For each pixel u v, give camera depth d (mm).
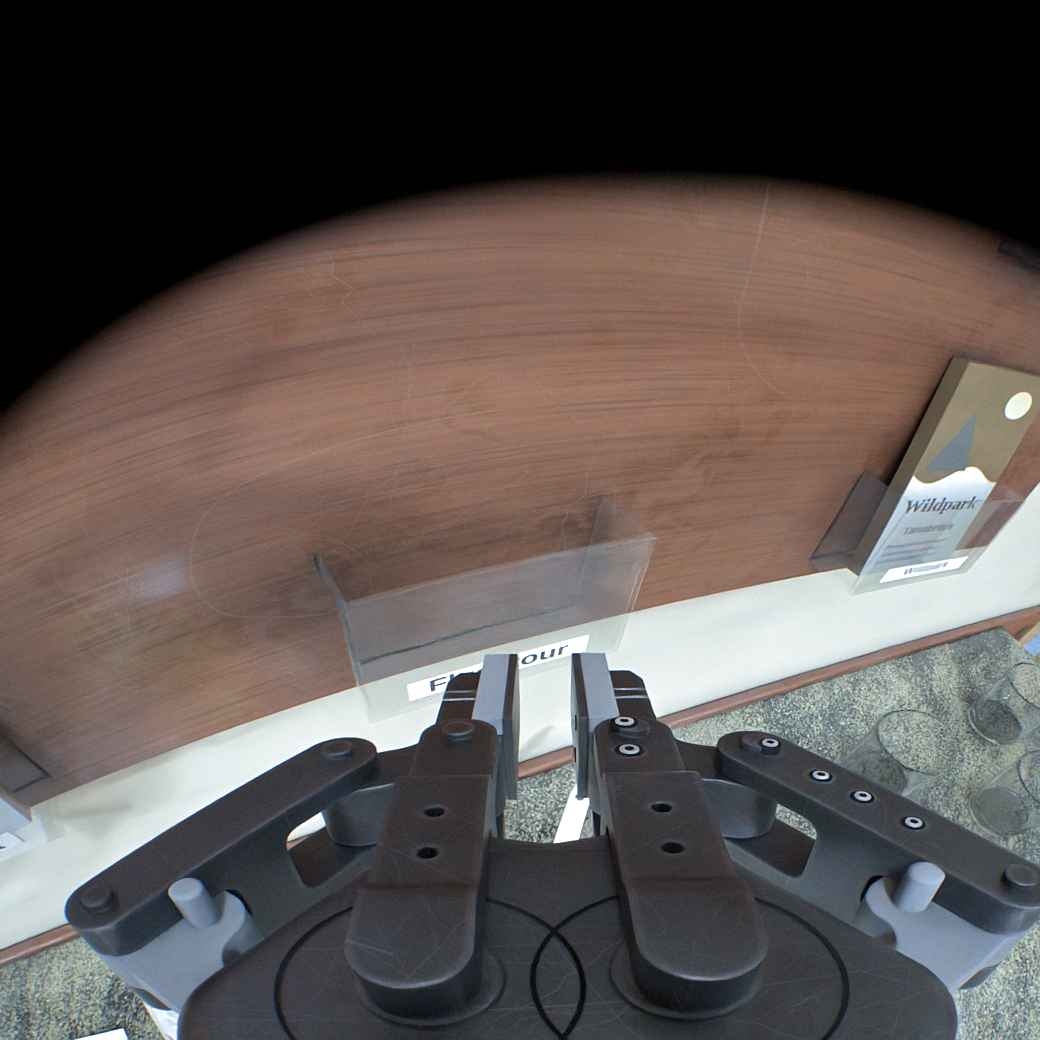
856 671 722
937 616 719
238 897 88
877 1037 63
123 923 68
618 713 122
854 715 687
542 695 489
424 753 105
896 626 690
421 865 75
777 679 682
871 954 73
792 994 68
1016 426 333
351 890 78
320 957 68
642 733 112
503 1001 65
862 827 94
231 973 64
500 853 87
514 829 557
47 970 400
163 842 81
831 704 689
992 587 707
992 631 818
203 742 337
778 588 491
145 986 71
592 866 85
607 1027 63
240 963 66
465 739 110
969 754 689
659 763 106
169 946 73
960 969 79
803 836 121
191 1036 56
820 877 105
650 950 63
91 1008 396
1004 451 357
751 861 116
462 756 105
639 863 78
